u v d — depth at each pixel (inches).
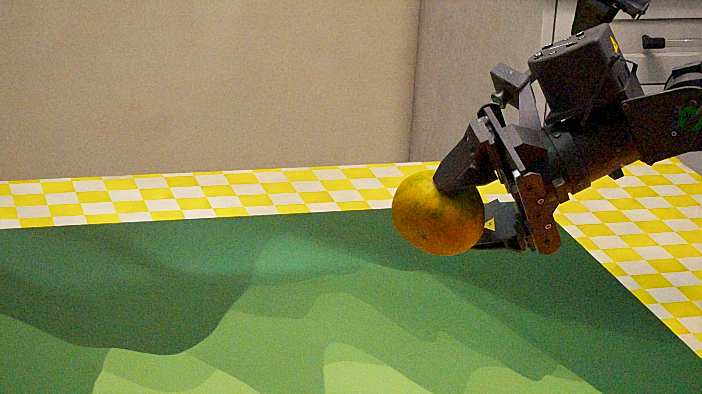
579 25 70.88
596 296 77.68
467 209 53.88
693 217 88.35
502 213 56.45
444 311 75.14
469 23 119.61
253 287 76.44
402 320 73.99
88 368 67.91
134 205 85.42
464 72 121.09
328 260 79.92
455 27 122.45
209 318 73.05
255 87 128.69
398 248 81.83
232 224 83.56
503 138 53.44
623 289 78.63
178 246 80.49
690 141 52.75
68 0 122.12
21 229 81.38
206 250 80.23
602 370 70.40
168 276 77.07
